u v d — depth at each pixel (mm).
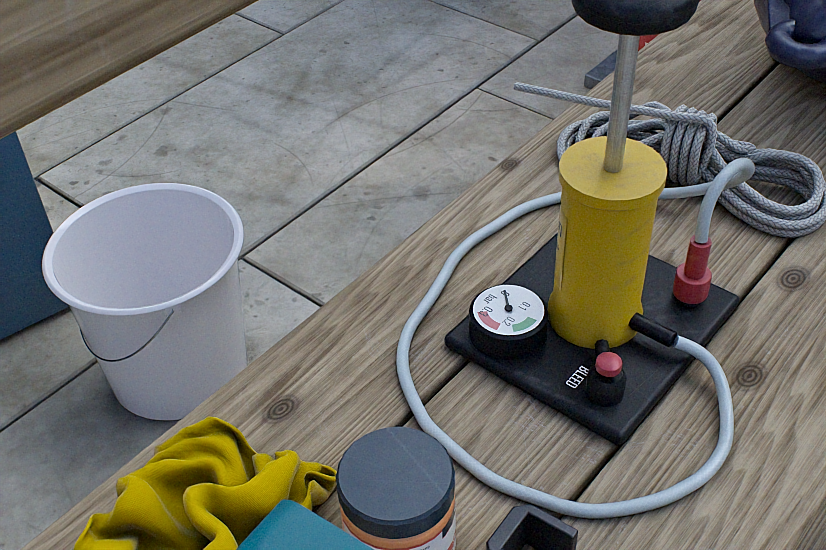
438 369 711
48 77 73
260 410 689
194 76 2222
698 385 691
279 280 1737
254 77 2209
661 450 652
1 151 1450
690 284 713
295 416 684
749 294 755
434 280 778
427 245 809
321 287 1710
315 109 2108
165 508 619
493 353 698
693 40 1026
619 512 611
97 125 2094
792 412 671
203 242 1545
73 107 2148
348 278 1724
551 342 710
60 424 1511
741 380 693
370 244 1787
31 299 1621
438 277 768
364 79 2186
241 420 683
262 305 1682
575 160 643
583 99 843
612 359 652
